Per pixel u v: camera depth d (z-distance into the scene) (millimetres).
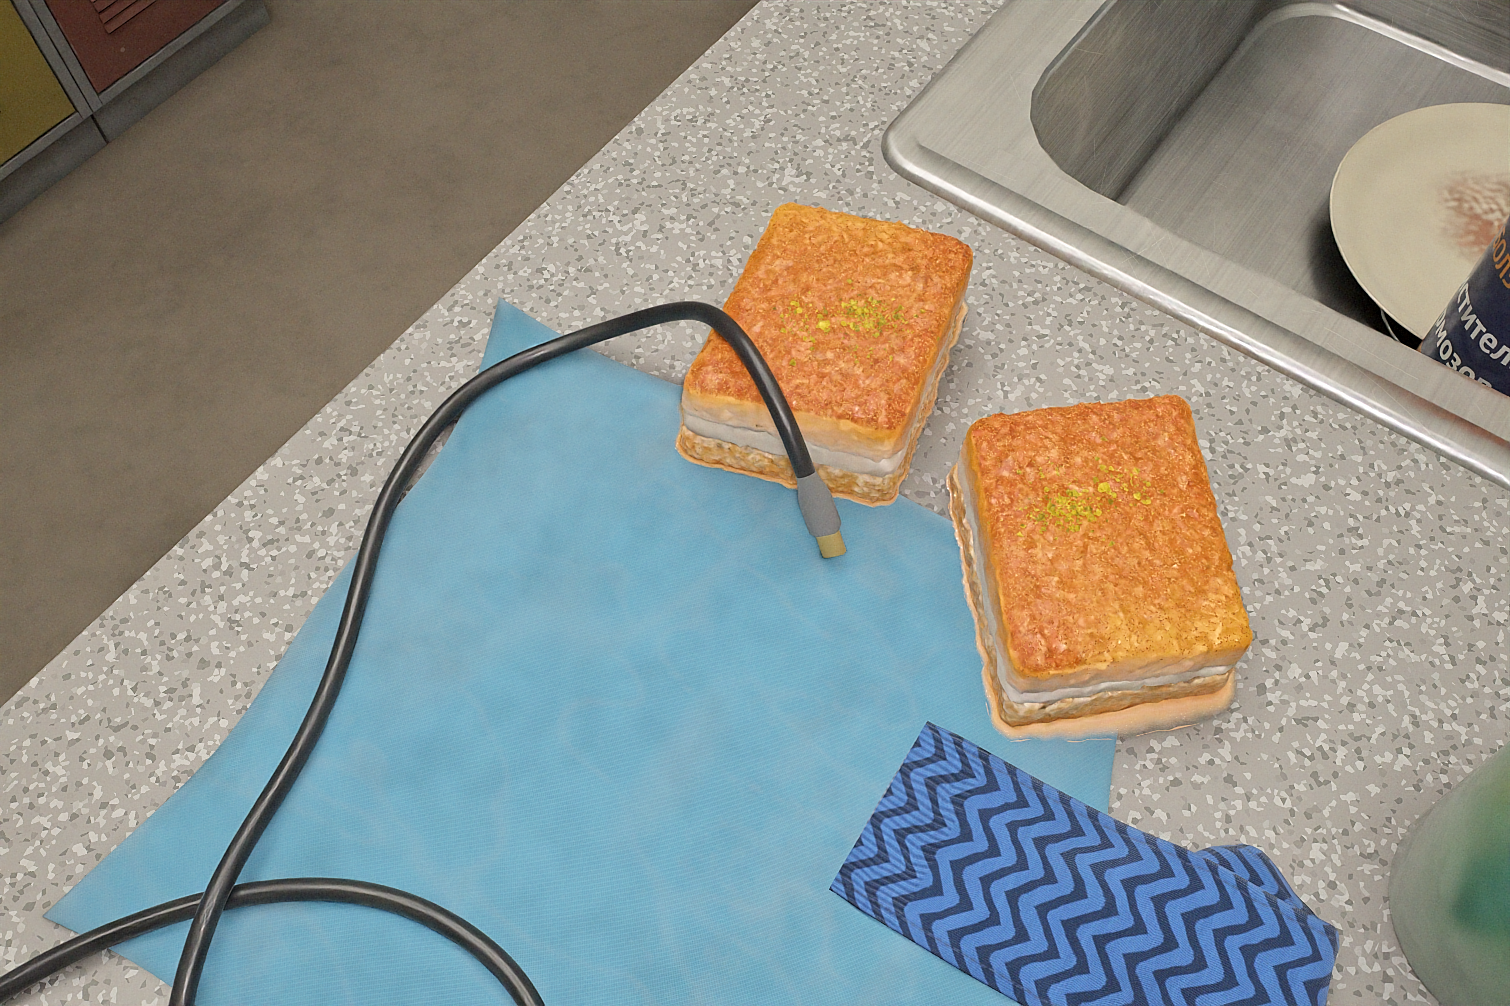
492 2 1936
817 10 596
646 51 1882
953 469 463
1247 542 459
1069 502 415
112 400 1590
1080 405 439
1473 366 574
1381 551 457
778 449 458
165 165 1781
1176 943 381
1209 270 516
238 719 430
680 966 390
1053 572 402
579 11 1925
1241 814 411
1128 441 431
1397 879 391
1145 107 721
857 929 394
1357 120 794
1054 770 418
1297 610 446
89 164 1783
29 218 1736
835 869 403
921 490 471
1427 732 424
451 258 1695
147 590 454
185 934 395
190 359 1619
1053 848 399
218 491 1525
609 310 512
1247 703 430
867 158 551
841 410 436
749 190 542
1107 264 516
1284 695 431
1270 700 430
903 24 591
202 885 402
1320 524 462
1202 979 378
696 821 411
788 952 391
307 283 1677
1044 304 512
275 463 479
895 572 453
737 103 567
